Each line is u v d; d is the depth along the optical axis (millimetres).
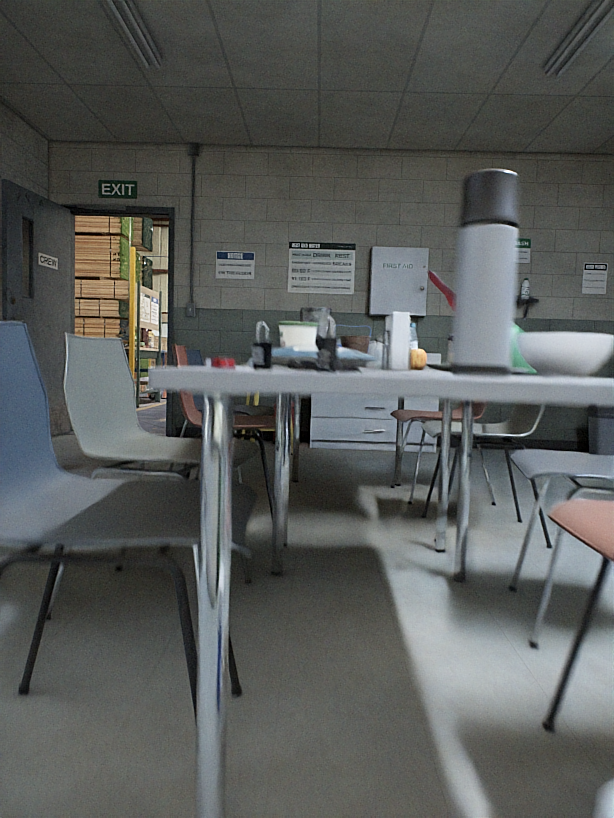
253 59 4019
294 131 5246
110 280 18527
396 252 5502
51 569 1291
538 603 1972
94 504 1210
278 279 5716
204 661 772
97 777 1090
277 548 2147
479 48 3789
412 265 5507
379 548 2510
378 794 1070
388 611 1869
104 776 1093
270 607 1870
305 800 1049
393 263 5510
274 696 1373
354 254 5679
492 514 3162
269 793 1064
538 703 1379
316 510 3124
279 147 5621
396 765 1149
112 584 2017
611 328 5678
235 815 1010
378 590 2041
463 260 804
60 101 4784
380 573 2208
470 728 1275
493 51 3819
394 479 3748
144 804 1028
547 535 2589
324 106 4717
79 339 1830
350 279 5698
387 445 5406
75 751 1160
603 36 3608
